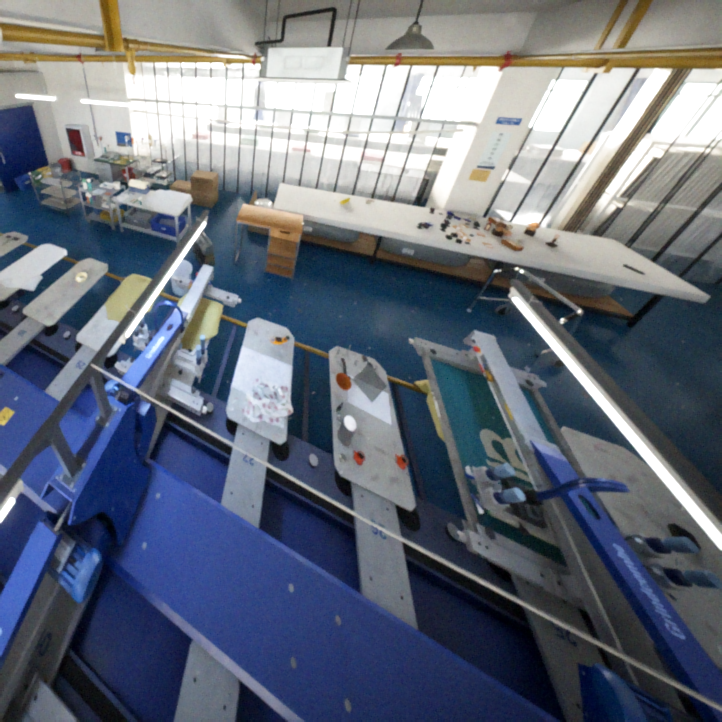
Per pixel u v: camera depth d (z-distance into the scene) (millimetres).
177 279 2873
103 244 4805
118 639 1219
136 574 1268
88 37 920
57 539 1062
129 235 5062
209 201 5991
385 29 4088
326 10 2878
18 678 965
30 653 1006
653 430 990
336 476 1640
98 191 5035
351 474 1597
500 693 1036
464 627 1253
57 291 2843
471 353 1901
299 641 1125
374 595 1248
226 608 1191
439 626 1255
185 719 1008
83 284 2936
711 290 3953
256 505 1498
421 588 1345
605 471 1620
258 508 1487
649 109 3456
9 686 927
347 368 2153
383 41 4154
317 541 1474
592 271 3277
